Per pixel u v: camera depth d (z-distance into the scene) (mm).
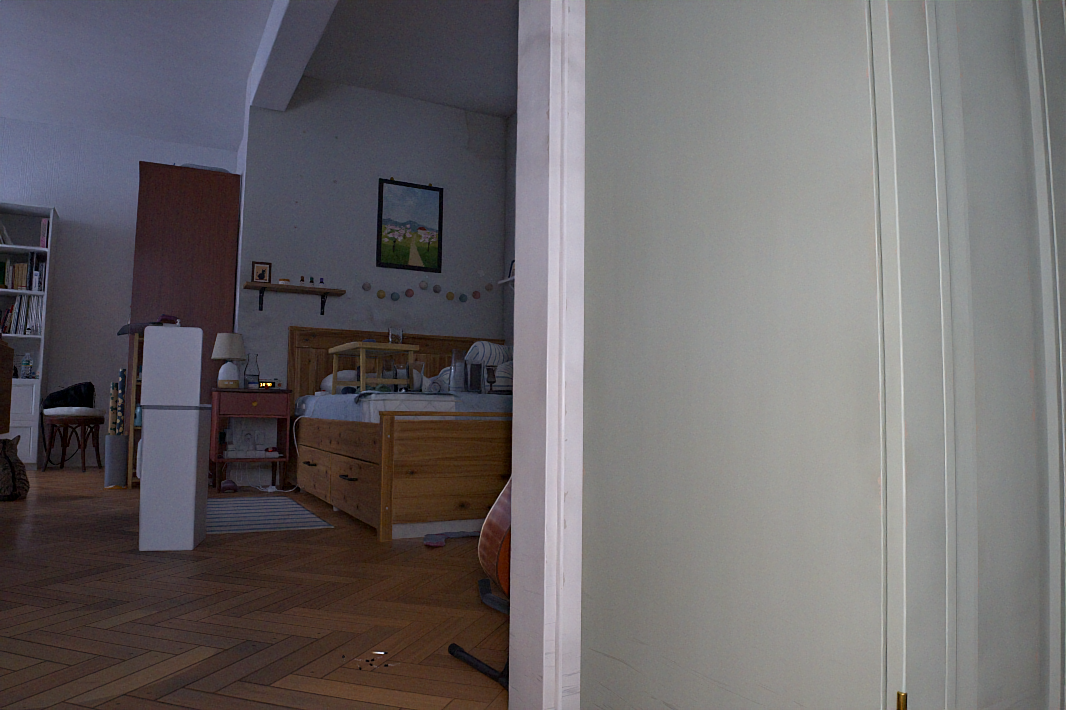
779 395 713
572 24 1069
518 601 1070
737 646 744
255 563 2187
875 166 628
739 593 746
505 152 5320
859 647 616
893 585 593
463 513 2766
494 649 1440
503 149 5314
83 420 4920
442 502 2729
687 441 831
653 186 909
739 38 782
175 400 2359
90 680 1204
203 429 2479
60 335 5365
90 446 5418
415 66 4520
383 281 4826
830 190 668
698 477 811
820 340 672
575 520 1020
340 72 4603
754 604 727
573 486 1022
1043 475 709
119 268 5585
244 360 4309
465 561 2287
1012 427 680
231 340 4182
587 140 1054
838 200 660
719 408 787
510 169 5244
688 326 839
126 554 2255
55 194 5397
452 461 2758
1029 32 748
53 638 1413
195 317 4432
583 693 994
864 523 620
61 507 3221
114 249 5575
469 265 5130
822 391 667
